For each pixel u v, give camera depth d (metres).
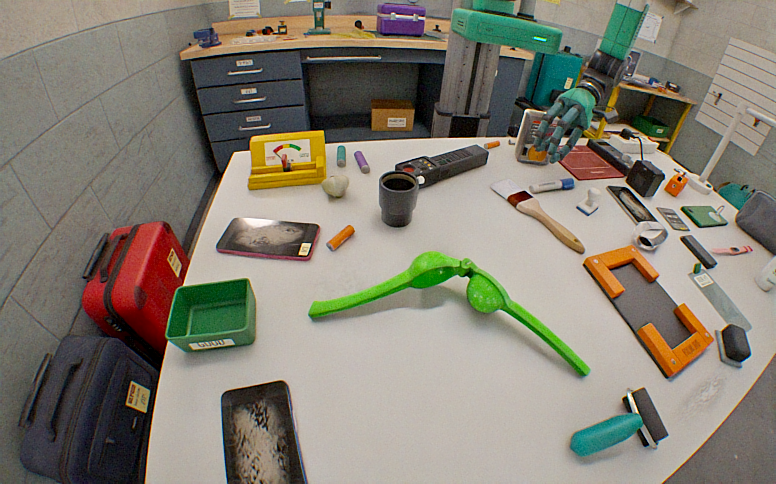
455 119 1.079
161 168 1.126
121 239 0.704
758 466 0.631
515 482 0.209
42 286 0.437
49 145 0.489
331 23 1.842
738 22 1.892
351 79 2.166
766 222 0.516
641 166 0.628
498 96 1.944
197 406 0.223
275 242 0.402
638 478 0.201
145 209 0.982
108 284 0.578
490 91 1.035
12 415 0.246
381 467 0.215
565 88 2.242
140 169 0.958
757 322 0.351
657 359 0.302
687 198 0.669
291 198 0.496
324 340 0.309
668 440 0.228
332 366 0.286
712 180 2.532
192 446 0.193
